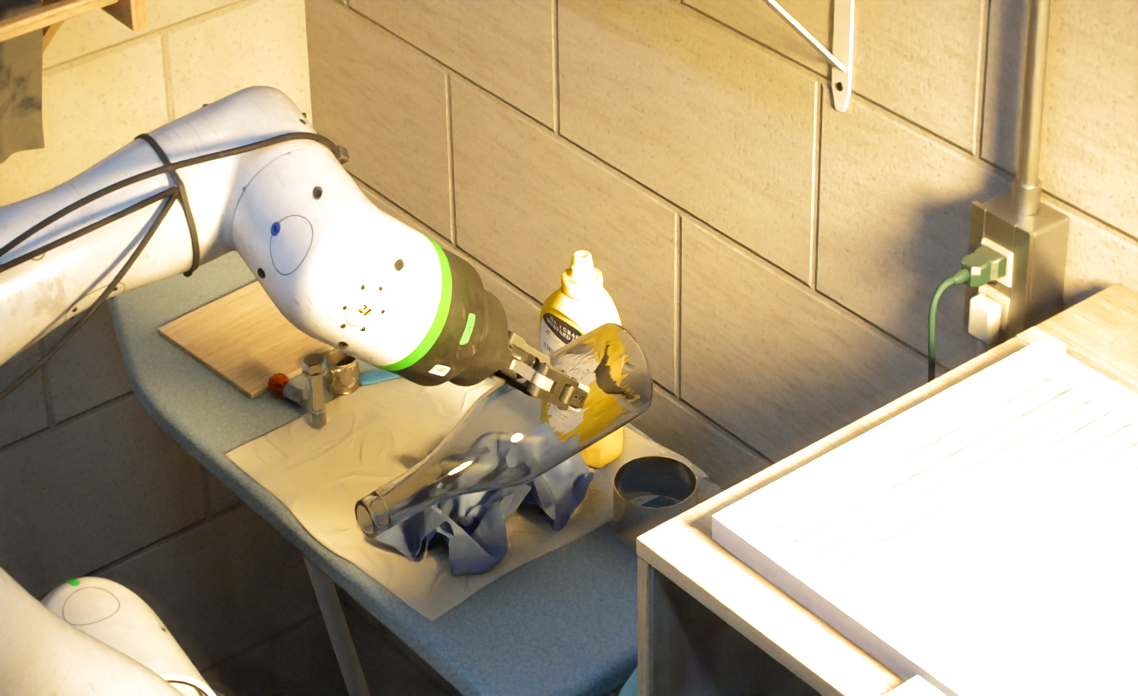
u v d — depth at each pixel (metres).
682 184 2.672
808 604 1.837
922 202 2.384
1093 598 1.832
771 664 2.048
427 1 2.961
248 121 2.078
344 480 2.560
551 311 2.526
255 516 3.427
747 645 2.020
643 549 1.911
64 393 3.162
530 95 2.849
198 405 2.678
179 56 3.097
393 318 2.043
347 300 2.001
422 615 2.383
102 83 3.042
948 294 2.393
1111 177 2.185
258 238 2.034
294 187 2.030
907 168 2.387
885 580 1.846
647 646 1.947
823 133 2.468
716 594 1.856
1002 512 1.910
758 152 2.556
